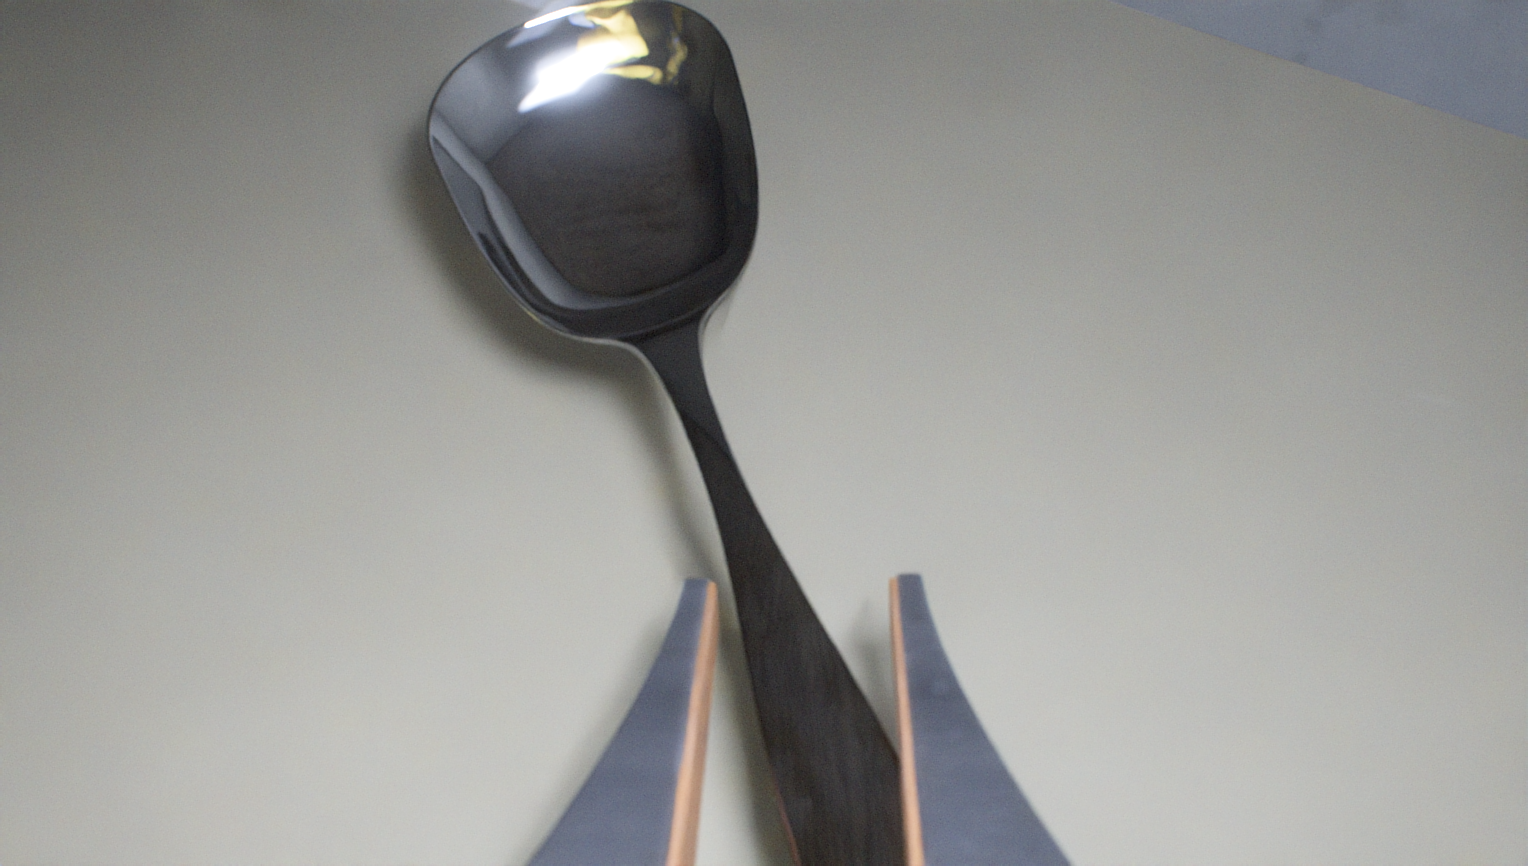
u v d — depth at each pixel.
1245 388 0.455
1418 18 0.782
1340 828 0.348
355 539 0.407
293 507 0.415
